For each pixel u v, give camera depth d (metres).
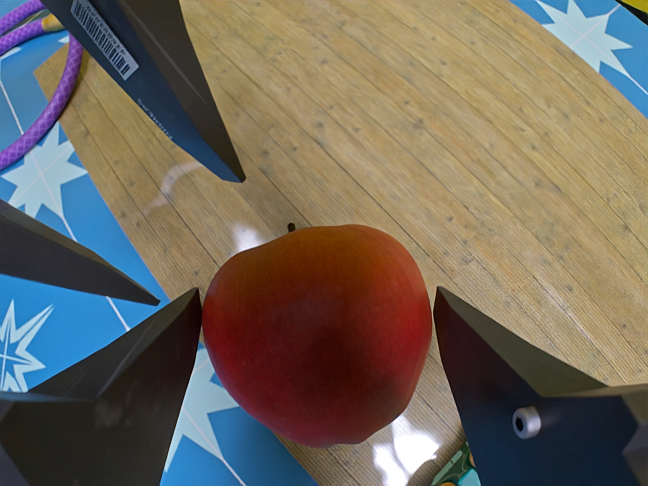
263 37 0.354
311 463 0.261
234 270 0.115
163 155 0.329
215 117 0.090
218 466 0.264
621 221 0.289
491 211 0.298
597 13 0.347
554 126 0.313
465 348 0.104
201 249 0.305
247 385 0.106
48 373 0.288
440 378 0.271
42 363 0.290
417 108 0.324
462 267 0.289
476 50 0.337
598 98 0.319
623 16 0.345
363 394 0.103
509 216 0.296
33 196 0.331
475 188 0.304
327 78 0.337
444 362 0.117
